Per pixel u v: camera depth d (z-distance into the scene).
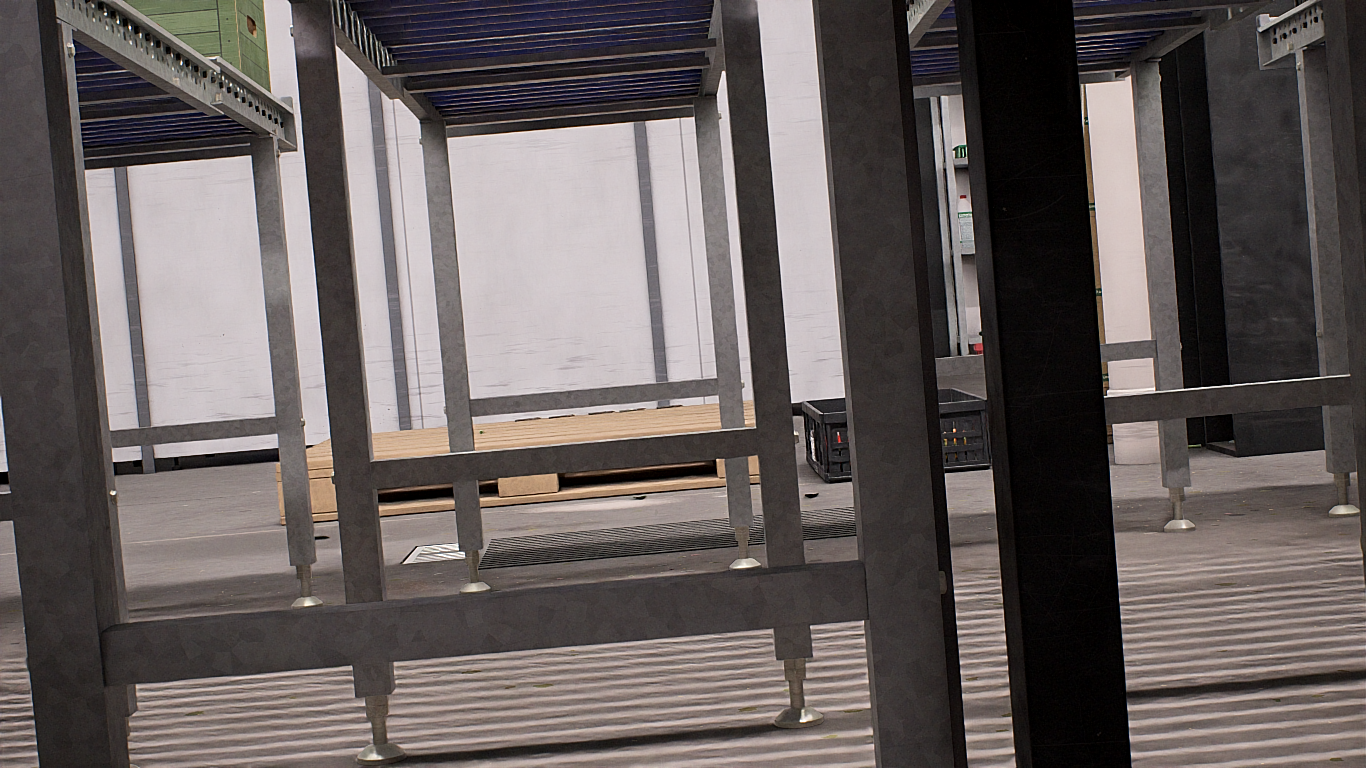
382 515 5.363
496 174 7.731
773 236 2.426
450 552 4.524
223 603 3.965
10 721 2.914
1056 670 1.106
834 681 2.702
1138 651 2.723
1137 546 3.675
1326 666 2.523
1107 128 5.025
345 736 2.618
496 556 4.290
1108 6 3.070
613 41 3.170
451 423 3.786
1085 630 1.105
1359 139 1.221
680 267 7.757
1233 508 4.074
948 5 3.107
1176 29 3.543
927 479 1.226
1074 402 1.100
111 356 7.736
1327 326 3.804
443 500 5.425
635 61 3.411
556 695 2.770
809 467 5.719
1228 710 2.335
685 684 2.770
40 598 1.220
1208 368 5.262
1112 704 1.107
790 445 2.436
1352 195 1.235
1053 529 1.103
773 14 7.722
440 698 2.819
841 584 1.232
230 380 7.747
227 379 7.747
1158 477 4.731
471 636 1.230
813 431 5.505
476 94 3.654
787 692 2.657
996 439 1.135
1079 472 1.102
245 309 7.737
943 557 1.757
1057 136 1.094
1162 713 2.350
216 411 7.751
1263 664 2.569
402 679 2.988
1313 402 2.449
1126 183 5.019
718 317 3.785
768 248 2.426
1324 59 3.783
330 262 2.418
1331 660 2.555
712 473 5.791
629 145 7.734
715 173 3.774
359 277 7.739
